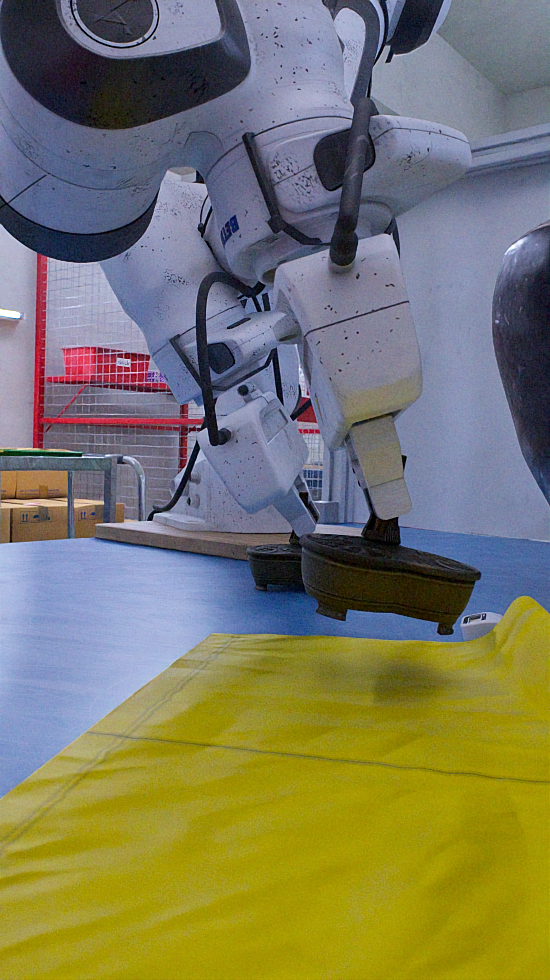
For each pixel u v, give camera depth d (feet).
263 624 1.827
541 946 0.639
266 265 1.363
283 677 1.377
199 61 1.202
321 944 0.632
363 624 1.866
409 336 1.082
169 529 3.274
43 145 1.262
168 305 2.151
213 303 2.165
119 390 16.248
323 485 4.627
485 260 4.208
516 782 0.964
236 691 1.288
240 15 1.269
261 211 1.298
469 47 11.423
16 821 0.819
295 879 0.727
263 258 1.365
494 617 1.762
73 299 15.256
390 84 10.223
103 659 1.479
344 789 0.926
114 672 1.396
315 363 1.292
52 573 2.440
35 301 14.612
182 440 17.367
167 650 1.561
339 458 4.554
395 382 1.079
